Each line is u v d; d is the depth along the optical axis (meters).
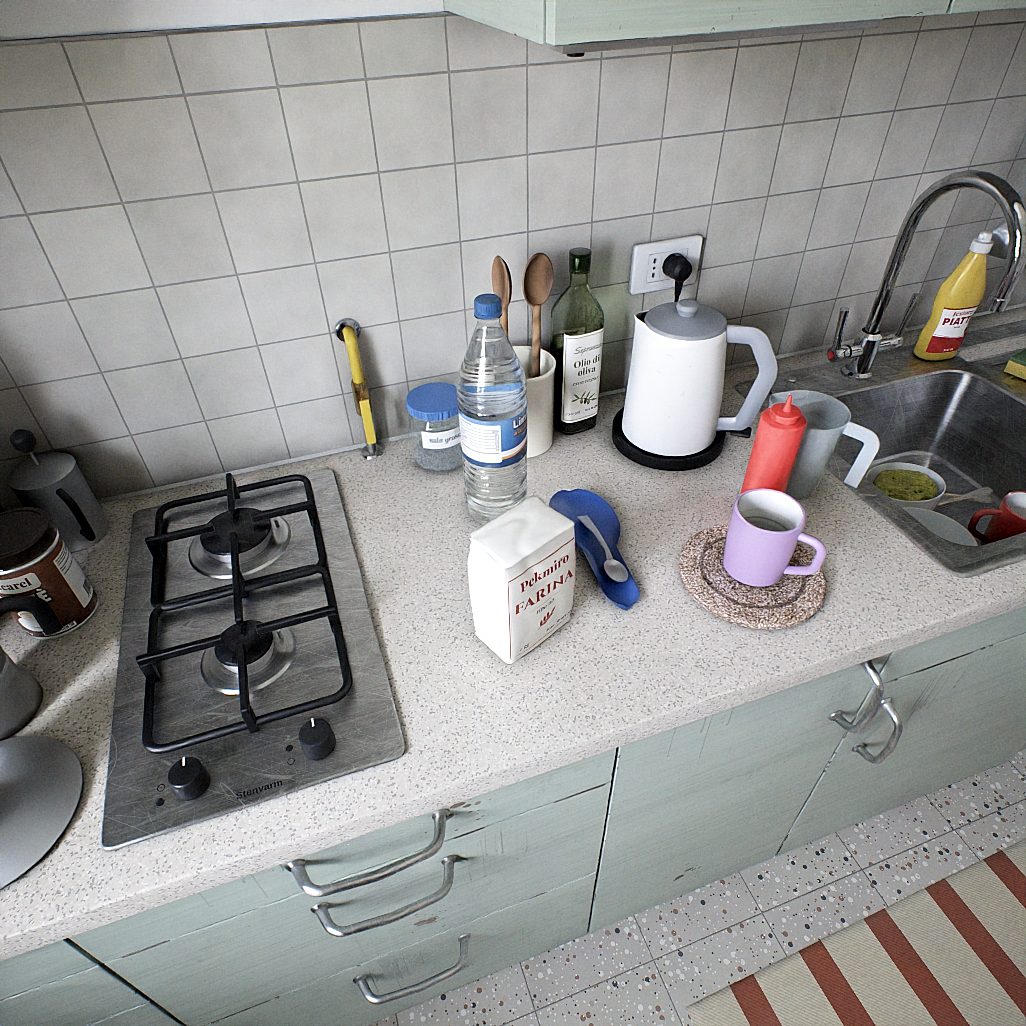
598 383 1.070
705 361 0.943
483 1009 1.289
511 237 0.967
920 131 1.081
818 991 1.295
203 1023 0.913
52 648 0.810
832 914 1.396
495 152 0.888
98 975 0.736
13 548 0.743
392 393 1.061
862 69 0.984
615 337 1.134
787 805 1.160
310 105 0.789
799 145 1.026
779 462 0.869
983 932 1.362
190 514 0.977
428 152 0.862
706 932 1.377
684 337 0.923
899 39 0.974
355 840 0.738
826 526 0.937
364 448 1.090
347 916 0.853
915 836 1.508
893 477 1.174
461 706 0.738
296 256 0.887
